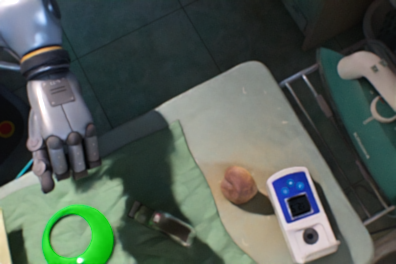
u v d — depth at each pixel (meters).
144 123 0.819
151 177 0.794
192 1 1.841
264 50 1.785
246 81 0.835
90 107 1.739
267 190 0.781
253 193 0.753
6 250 0.730
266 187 0.781
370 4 1.678
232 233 0.771
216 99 0.828
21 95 1.755
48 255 0.758
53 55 0.661
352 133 0.805
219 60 1.777
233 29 1.808
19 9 0.652
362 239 0.765
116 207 0.782
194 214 0.777
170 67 1.773
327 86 0.845
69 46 1.801
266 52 1.783
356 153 0.814
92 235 0.768
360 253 0.760
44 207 0.785
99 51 1.794
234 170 0.754
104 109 1.736
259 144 0.807
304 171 0.766
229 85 0.834
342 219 0.774
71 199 0.785
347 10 1.619
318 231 0.742
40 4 0.653
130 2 1.844
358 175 1.662
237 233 0.771
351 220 0.773
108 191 0.790
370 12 1.520
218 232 0.770
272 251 0.763
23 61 0.667
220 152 0.805
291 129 0.813
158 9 1.834
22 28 0.655
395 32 1.775
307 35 1.686
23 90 1.760
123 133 0.815
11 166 1.439
